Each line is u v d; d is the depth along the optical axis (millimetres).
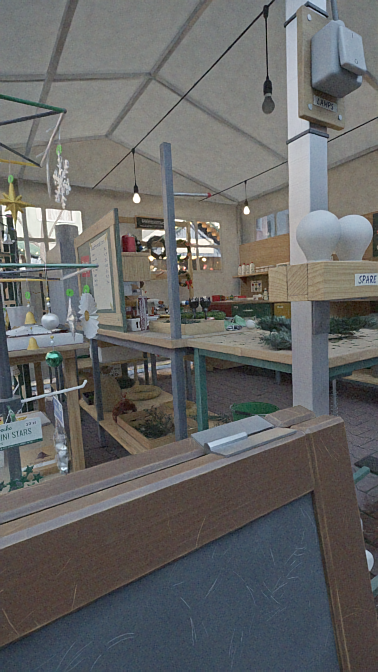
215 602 189
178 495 178
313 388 584
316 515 233
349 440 2149
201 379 1176
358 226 490
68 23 1601
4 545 138
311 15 503
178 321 1201
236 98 3012
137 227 4093
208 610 186
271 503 209
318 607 226
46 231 3697
